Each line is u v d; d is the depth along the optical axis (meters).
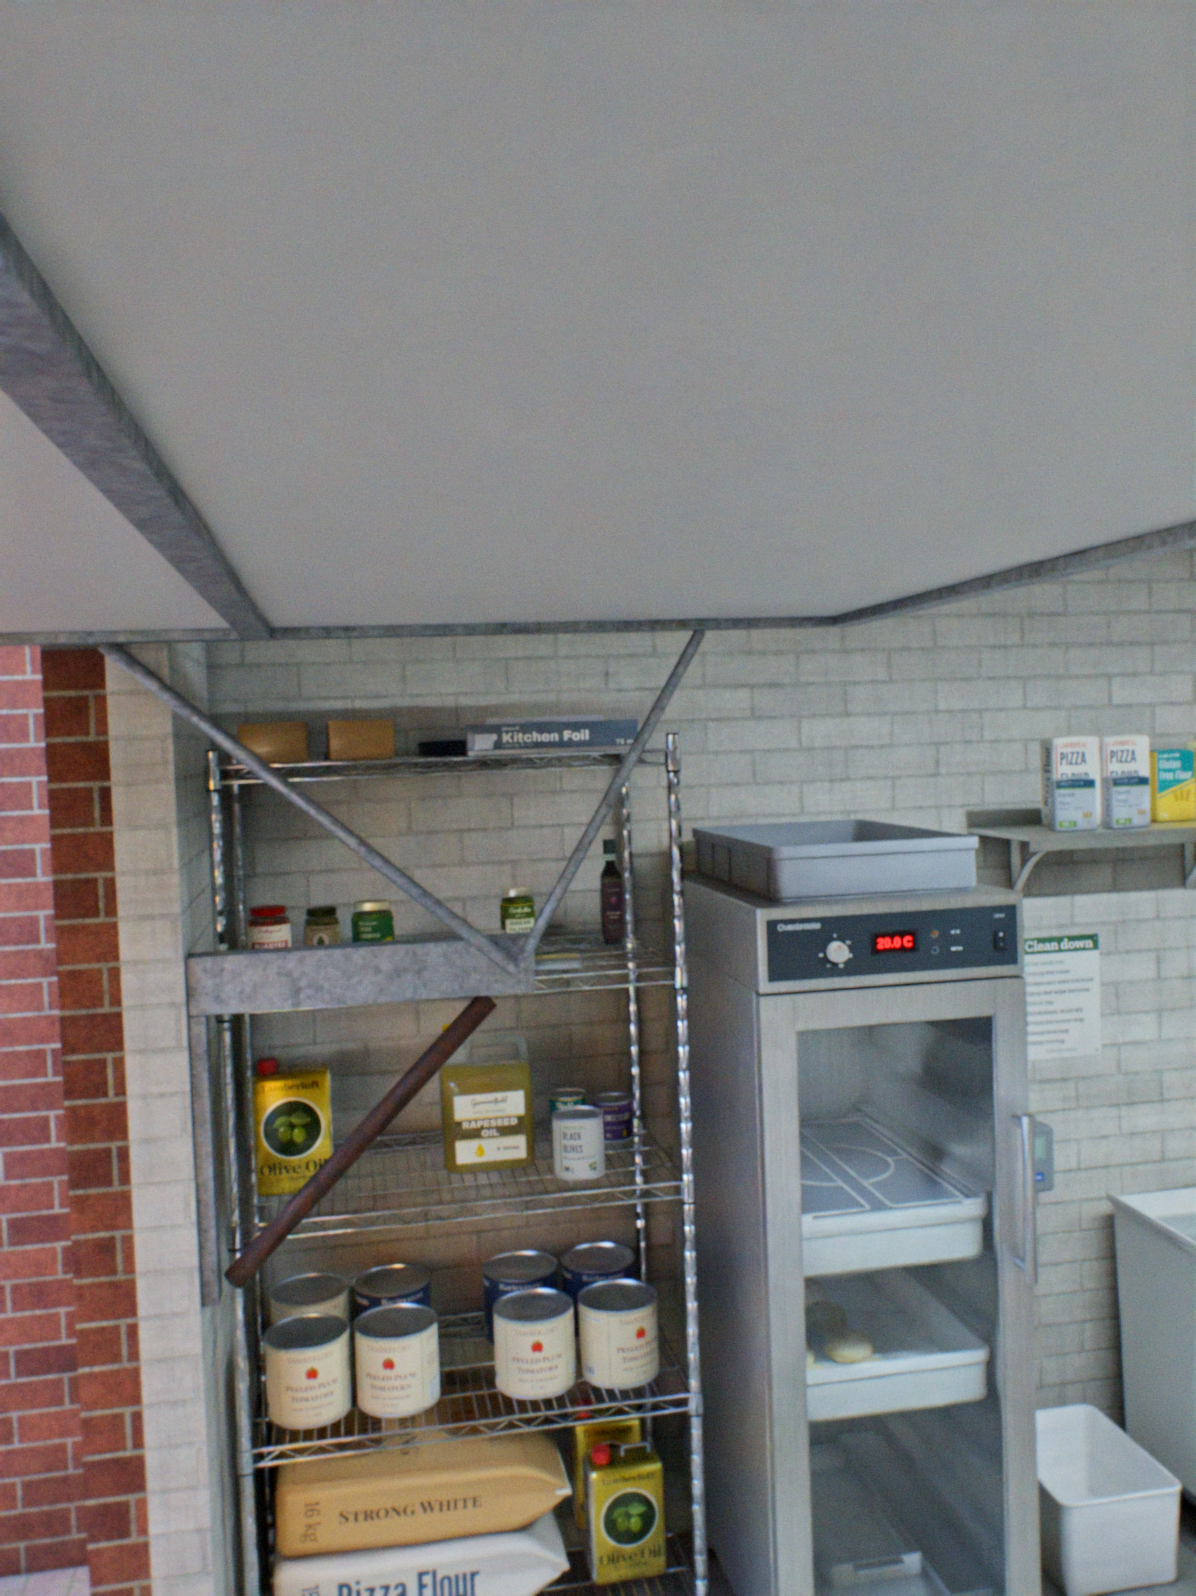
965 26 0.383
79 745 2.238
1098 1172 3.325
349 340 0.660
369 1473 2.615
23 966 3.037
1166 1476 2.828
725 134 0.447
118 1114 2.268
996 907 2.442
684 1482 3.153
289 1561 2.597
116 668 2.245
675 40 0.385
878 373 0.758
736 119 0.436
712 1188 2.746
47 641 2.170
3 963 3.029
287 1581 2.564
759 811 3.135
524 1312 2.677
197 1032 2.307
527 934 2.430
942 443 0.955
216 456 0.911
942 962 2.426
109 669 2.243
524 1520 2.657
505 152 0.454
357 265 0.557
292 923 2.947
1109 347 0.722
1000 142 0.461
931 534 1.414
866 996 2.404
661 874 3.096
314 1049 2.965
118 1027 2.264
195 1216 2.297
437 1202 3.025
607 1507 2.704
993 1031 2.455
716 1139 2.698
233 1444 2.748
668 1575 2.737
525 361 0.708
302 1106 2.609
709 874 2.884
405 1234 3.015
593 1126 2.648
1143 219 0.537
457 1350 3.045
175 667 2.351
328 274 0.566
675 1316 3.136
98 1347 2.274
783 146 0.458
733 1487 2.685
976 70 0.409
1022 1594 2.497
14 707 3.016
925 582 1.895
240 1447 2.474
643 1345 2.675
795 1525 2.411
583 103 0.421
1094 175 0.492
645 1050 3.103
